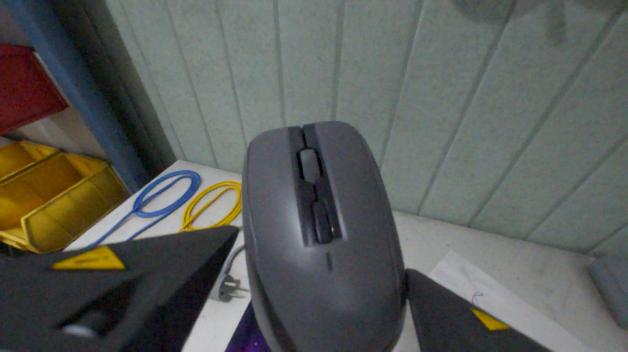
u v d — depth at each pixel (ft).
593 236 1.345
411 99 1.189
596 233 1.328
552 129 1.085
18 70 1.270
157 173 2.353
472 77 1.053
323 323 0.235
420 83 1.132
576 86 0.966
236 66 1.373
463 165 1.321
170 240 0.228
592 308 1.174
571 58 0.917
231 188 1.775
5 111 1.257
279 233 0.269
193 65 1.460
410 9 0.976
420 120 1.240
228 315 1.127
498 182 1.325
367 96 1.250
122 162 1.722
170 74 1.554
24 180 1.717
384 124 1.317
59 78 1.351
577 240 1.391
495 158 1.243
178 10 1.276
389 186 1.569
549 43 0.910
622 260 1.236
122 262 0.175
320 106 1.368
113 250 0.186
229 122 1.655
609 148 1.063
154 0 1.282
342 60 1.178
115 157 1.697
